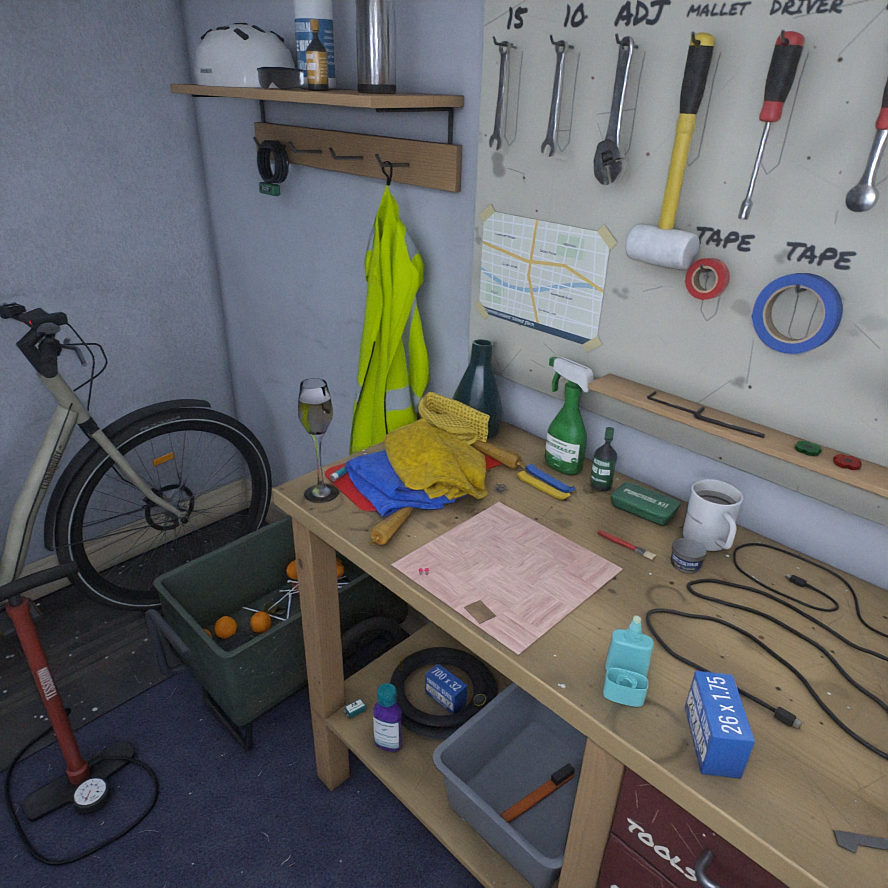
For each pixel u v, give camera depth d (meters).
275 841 1.567
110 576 2.360
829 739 0.816
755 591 1.046
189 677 1.983
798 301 0.988
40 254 1.911
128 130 1.956
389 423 1.648
